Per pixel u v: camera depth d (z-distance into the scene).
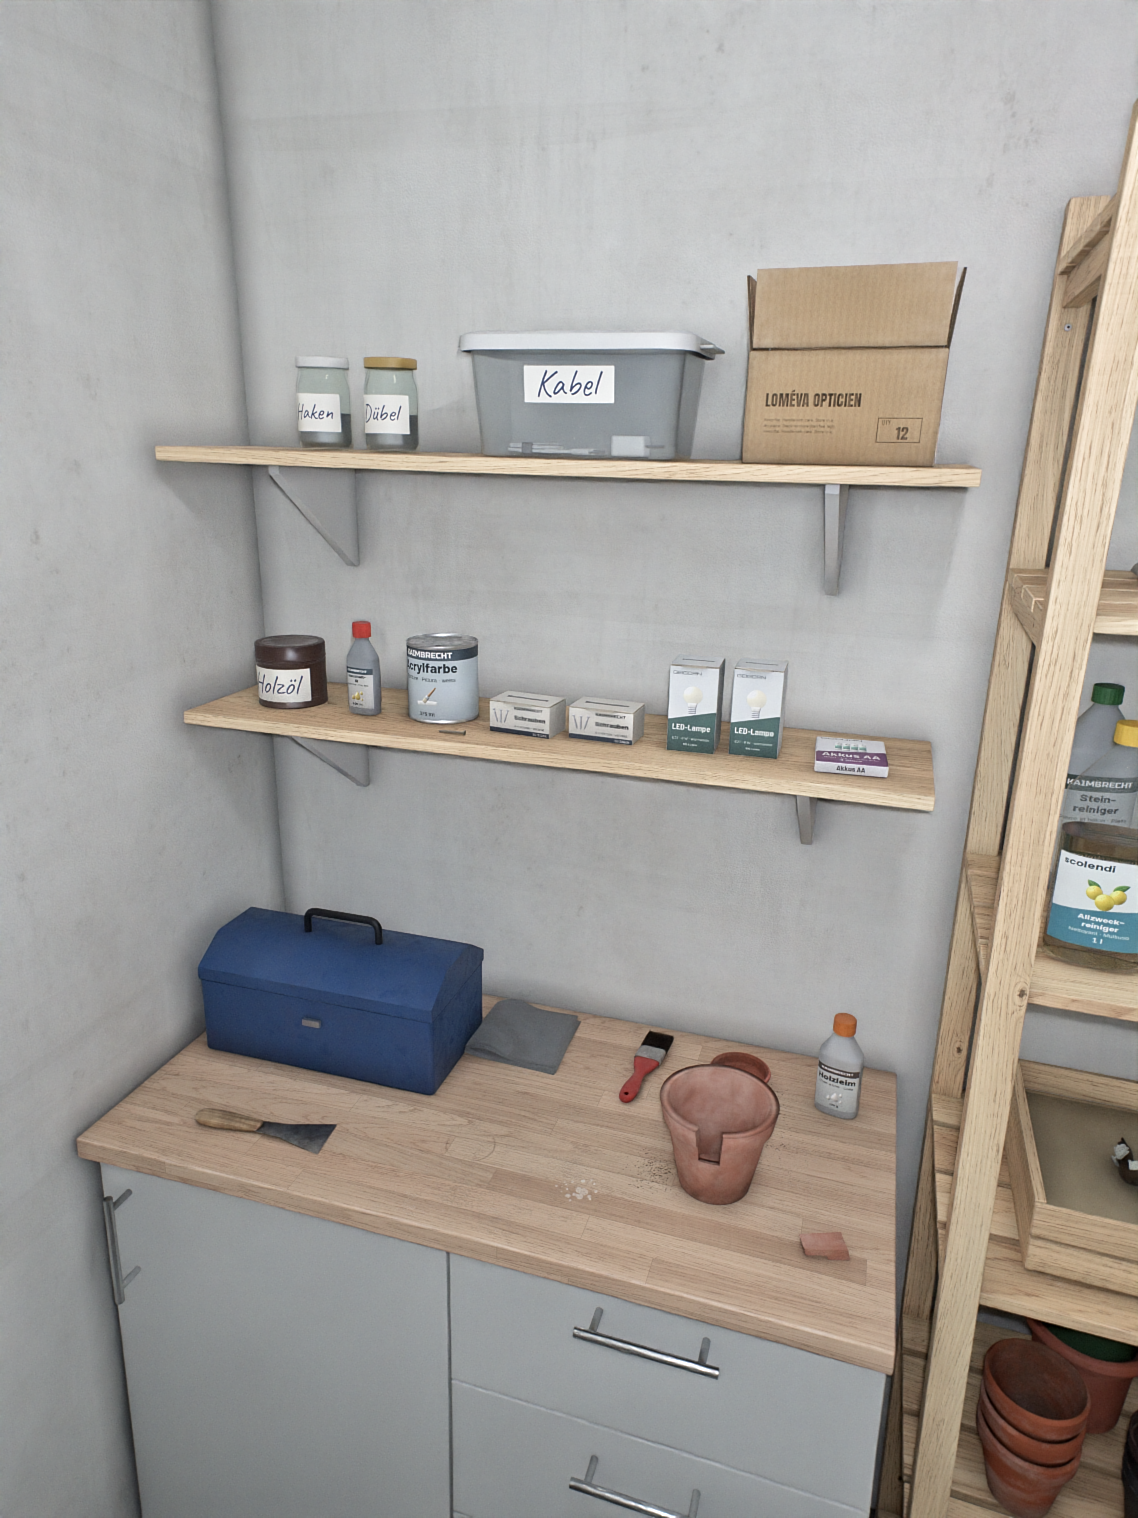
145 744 1.411
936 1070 1.475
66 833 1.292
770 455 1.144
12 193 1.127
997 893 1.021
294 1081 1.481
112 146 1.253
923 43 1.167
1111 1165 1.278
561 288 1.358
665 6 1.232
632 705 1.353
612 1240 1.202
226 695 1.571
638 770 1.262
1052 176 1.165
